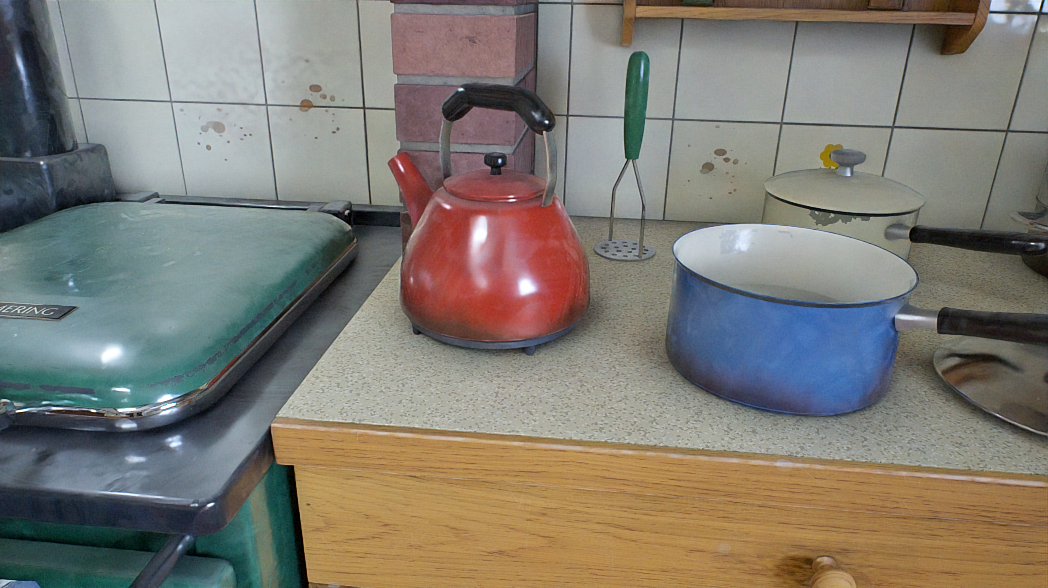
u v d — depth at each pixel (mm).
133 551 581
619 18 994
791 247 727
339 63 1057
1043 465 535
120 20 1067
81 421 569
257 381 661
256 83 1081
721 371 598
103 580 558
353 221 1110
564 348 697
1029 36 949
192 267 757
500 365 663
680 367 640
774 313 557
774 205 882
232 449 563
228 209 968
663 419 583
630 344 707
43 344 600
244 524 571
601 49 1012
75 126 1137
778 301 551
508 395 614
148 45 1077
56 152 1019
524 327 657
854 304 543
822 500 539
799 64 992
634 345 705
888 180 878
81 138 1144
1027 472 527
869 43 973
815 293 729
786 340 561
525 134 954
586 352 690
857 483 531
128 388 568
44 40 979
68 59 1098
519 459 554
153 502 507
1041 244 671
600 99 1038
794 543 591
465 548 629
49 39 989
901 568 589
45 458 548
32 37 963
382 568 648
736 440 558
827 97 1004
